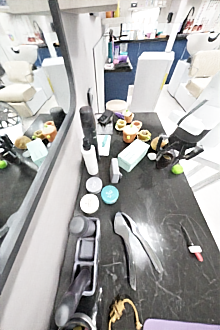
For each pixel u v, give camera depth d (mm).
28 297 184
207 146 663
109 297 249
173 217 340
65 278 271
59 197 288
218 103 216
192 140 282
